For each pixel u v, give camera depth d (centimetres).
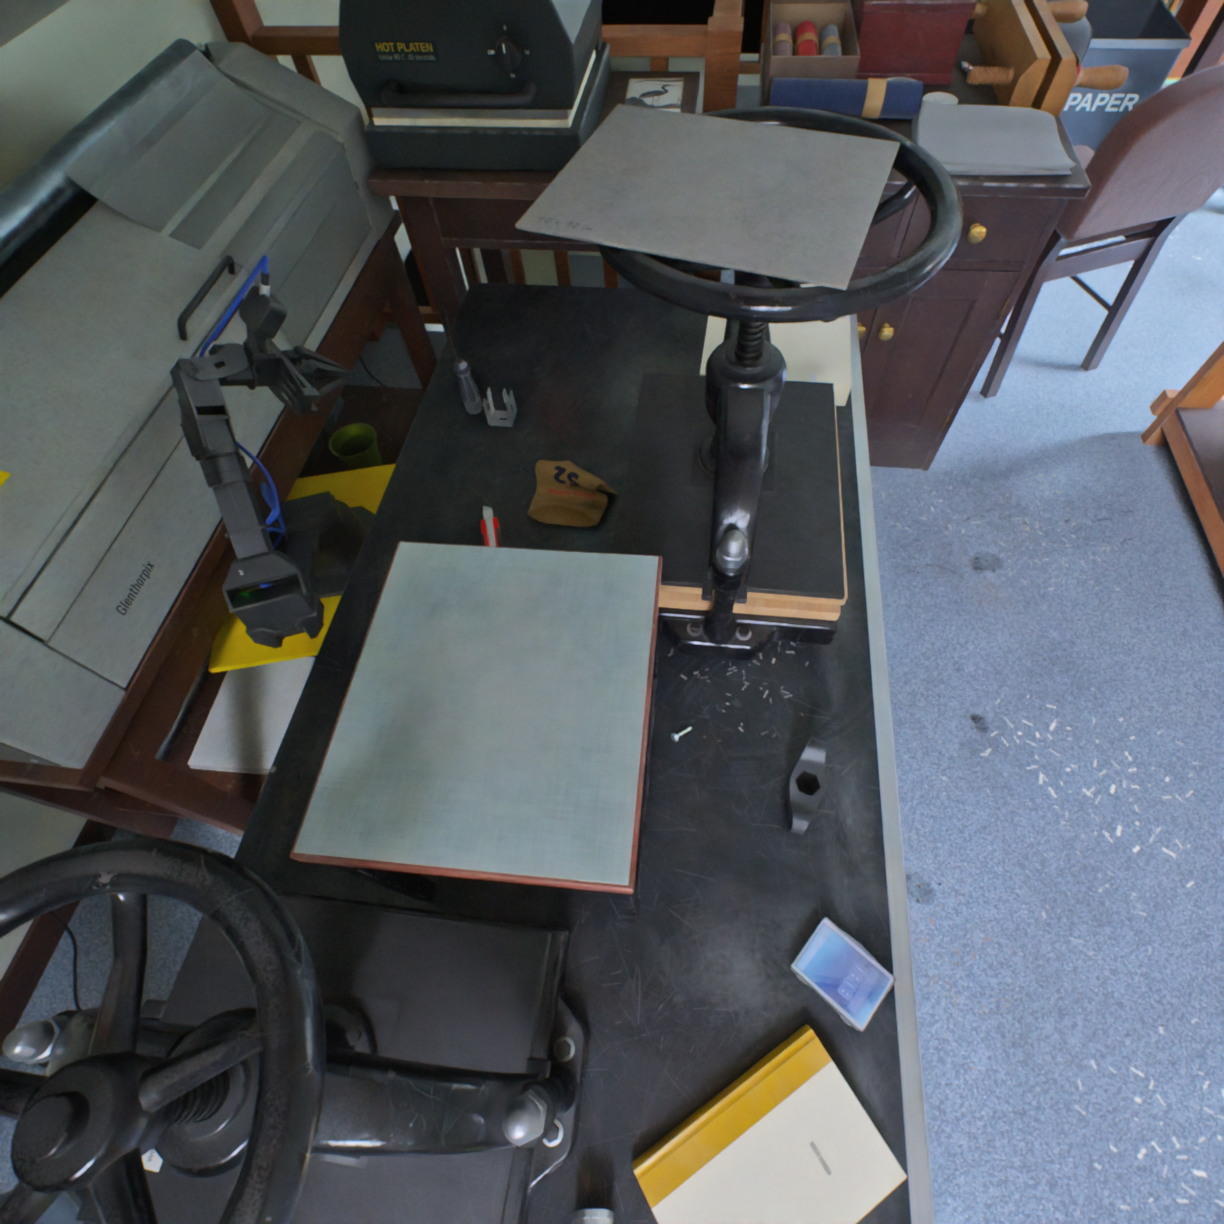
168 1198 54.6
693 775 82.8
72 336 84.3
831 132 67.2
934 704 148.0
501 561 64.0
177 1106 37.0
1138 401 194.7
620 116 67.8
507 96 111.3
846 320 121.1
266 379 86.7
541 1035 65.4
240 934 34.2
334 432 175.0
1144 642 154.0
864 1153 61.6
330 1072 44.6
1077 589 162.1
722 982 71.0
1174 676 149.3
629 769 52.8
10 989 120.6
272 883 78.1
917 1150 63.1
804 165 61.3
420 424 117.6
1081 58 195.2
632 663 57.7
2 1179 110.9
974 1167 106.8
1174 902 125.5
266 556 84.2
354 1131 43.3
